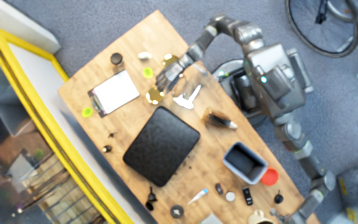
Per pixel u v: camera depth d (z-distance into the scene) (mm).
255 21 2316
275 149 2305
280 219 1111
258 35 1197
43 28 2074
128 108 1521
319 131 2301
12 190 2330
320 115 2302
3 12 1396
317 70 2306
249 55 1171
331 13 2308
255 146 1511
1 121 2337
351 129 2297
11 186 2331
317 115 2303
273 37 2313
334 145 2298
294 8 2313
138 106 1520
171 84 1353
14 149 2333
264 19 2315
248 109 1999
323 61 2306
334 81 2303
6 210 2330
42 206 2215
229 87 2064
